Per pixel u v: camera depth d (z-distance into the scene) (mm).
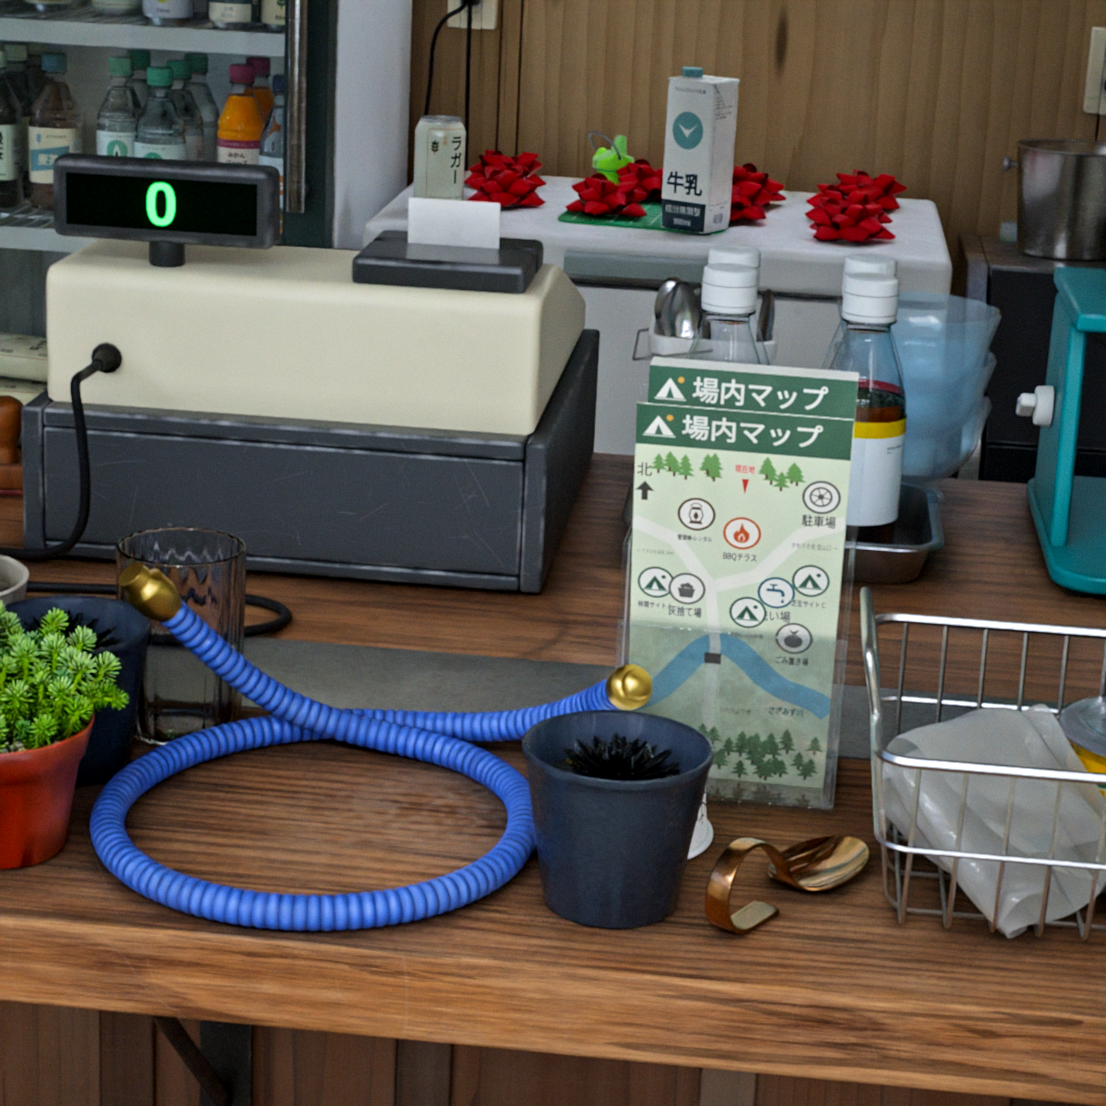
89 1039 1384
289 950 1033
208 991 1042
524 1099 1365
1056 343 1651
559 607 1484
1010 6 3475
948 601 1532
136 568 1172
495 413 1484
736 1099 1344
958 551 1638
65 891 1069
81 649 1122
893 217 3307
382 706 1304
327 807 1171
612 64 3561
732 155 3109
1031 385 3176
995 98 3515
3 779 1061
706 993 1017
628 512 1583
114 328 1495
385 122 3368
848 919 1079
